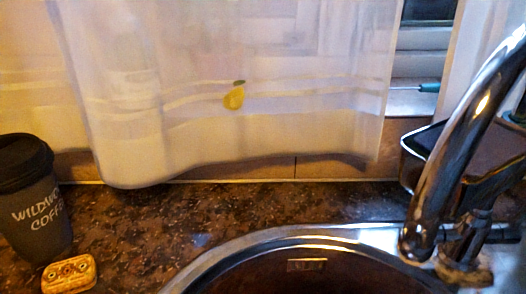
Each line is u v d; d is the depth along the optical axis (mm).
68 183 599
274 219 537
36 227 441
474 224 424
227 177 605
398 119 546
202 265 469
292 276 534
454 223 449
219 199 571
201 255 481
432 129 341
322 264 519
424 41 632
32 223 434
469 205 298
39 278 456
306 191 586
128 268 468
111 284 449
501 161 301
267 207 557
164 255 484
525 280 451
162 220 535
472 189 282
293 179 603
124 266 471
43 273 439
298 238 509
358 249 499
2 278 456
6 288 445
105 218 539
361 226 522
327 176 607
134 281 453
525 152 314
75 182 598
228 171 598
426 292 457
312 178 605
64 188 592
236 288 501
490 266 468
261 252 498
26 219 427
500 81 210
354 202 565
